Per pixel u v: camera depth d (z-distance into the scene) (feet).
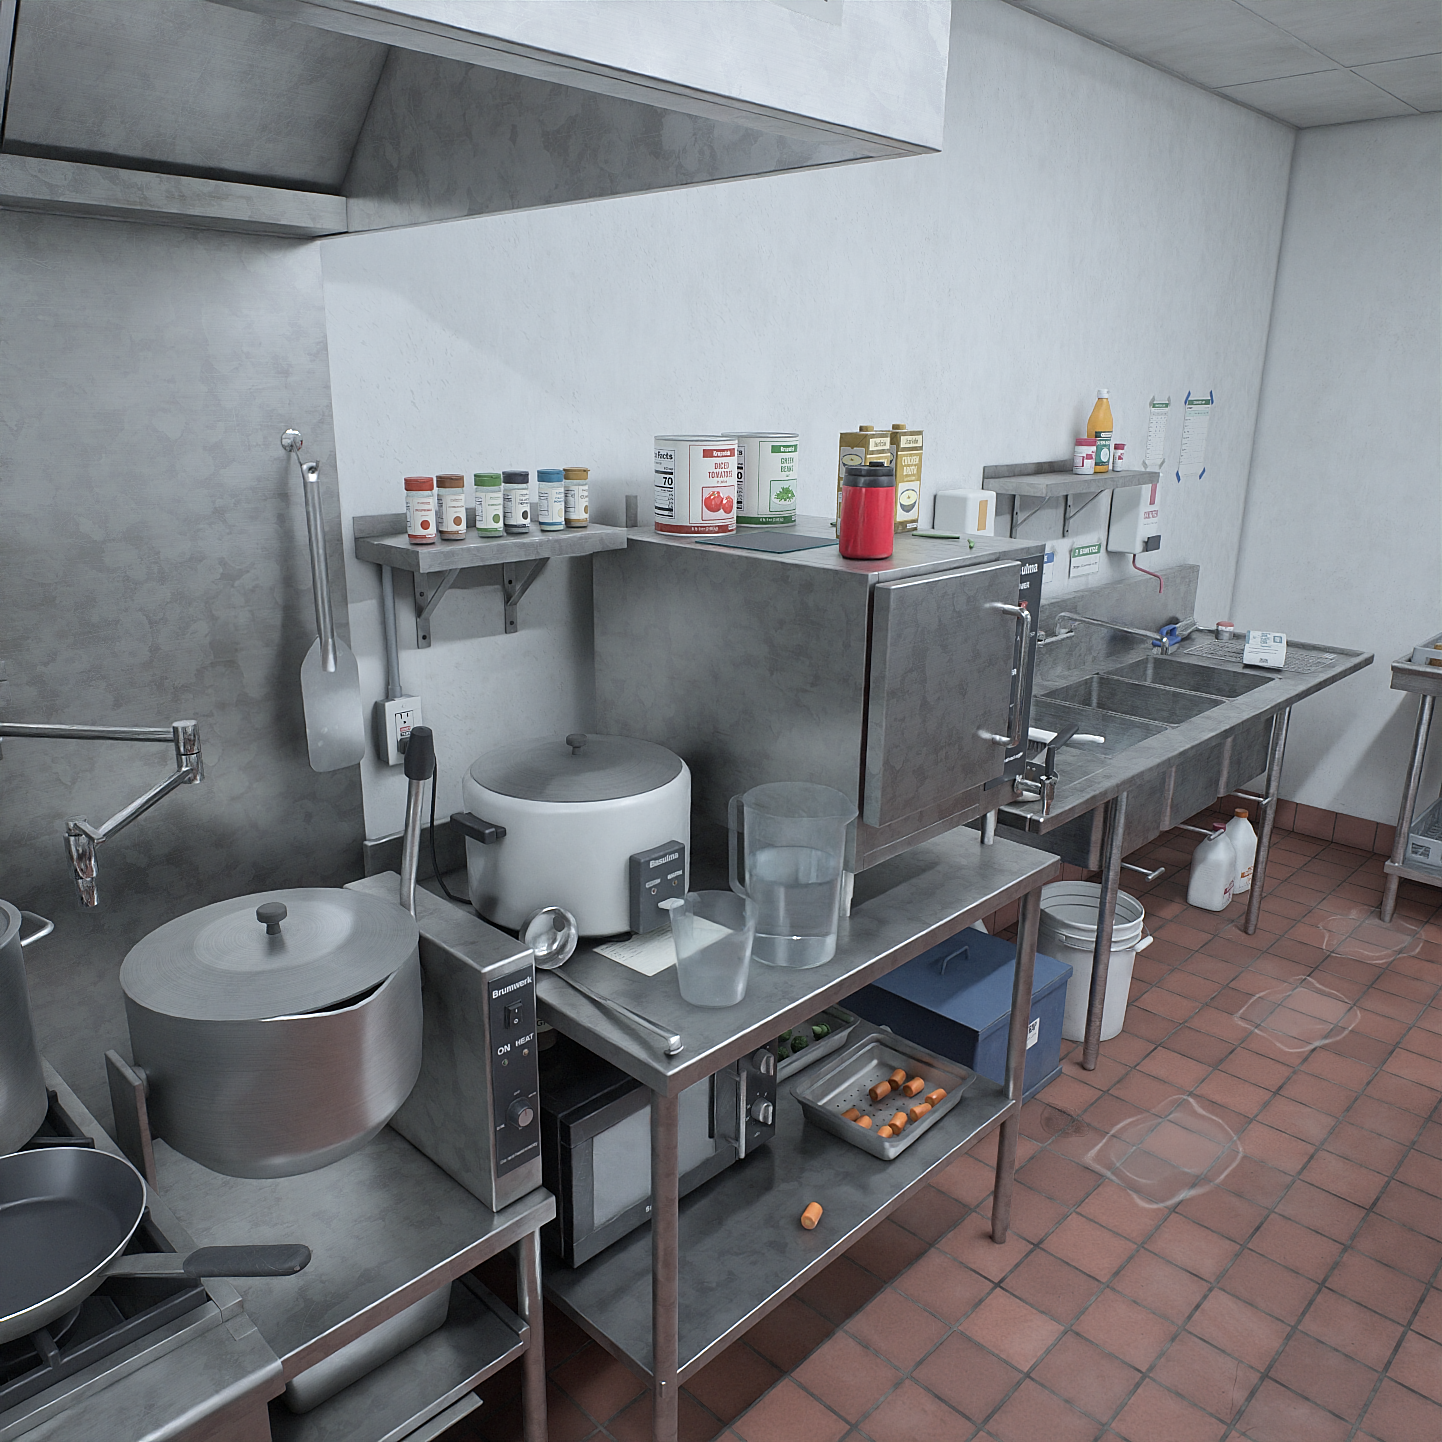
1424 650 12.357
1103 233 11.424
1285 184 14.297
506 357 6.834
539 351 6.991
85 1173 4.132
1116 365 12.161
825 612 6.069
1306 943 12.695
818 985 5.790
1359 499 14.507
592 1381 7.046
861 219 8.828
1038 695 11.428
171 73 4.668
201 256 5.513
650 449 7.782
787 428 8.712
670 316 7.670
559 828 5.874
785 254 8.320
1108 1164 9.063
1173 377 13.175
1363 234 13.927
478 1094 5.481
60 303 5.135
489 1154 5.519
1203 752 11.006
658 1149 5.266
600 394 7.387
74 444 5.289
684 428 7.964
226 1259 3.495
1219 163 12.907
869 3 3.052
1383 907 13.188
